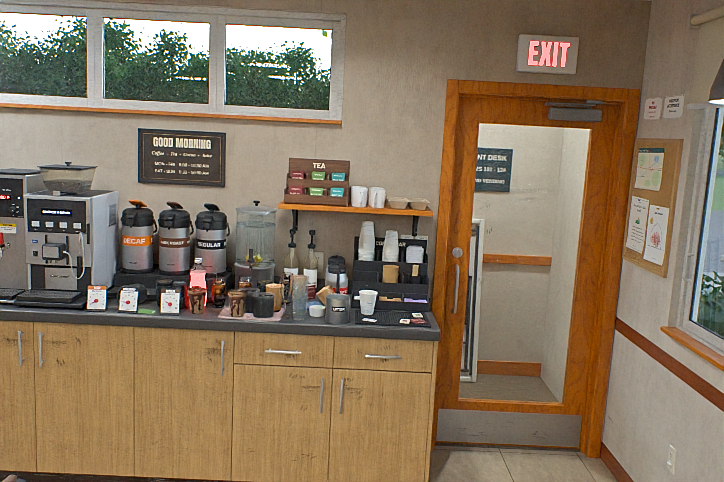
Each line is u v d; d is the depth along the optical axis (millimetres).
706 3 3002
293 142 3680
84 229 3248
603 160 3781
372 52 3609
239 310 3194
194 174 3695
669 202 3237
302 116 3741
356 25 3587
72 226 3245
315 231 3756
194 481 3372
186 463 3283
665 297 3254
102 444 3266
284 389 3227
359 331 3162
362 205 3535
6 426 3249
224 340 3189
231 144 3680
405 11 3577
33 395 3226
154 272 3628
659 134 3406
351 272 3792
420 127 3671
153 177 3696
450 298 3898
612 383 3848
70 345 3189
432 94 3644
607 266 3792
